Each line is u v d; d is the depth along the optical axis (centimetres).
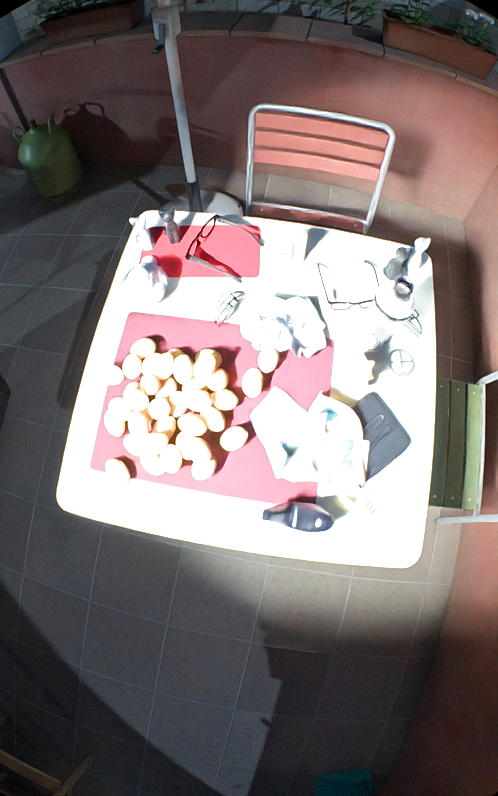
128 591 144.0
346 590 144.0
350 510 80.4
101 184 197.6
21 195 199.1
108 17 103.6
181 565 147.1
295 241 89.2
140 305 88.5
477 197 169.0
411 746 113.8
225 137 174.6
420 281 94.5
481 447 114.5
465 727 88.7
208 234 97.3
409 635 137.8
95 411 86.1
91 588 144.0
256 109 102.1
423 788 87.4
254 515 80.4
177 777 119.1
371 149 108.4
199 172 197.8
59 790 88.8
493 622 103.5
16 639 136.0
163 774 119.4
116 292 93.8
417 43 99.5
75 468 82.8
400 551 77.9
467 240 183.8
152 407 79.2
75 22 103.5
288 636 139.4
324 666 135.5
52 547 148.0
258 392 83.8
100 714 127.9
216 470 82.5
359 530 79.3
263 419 84.1
